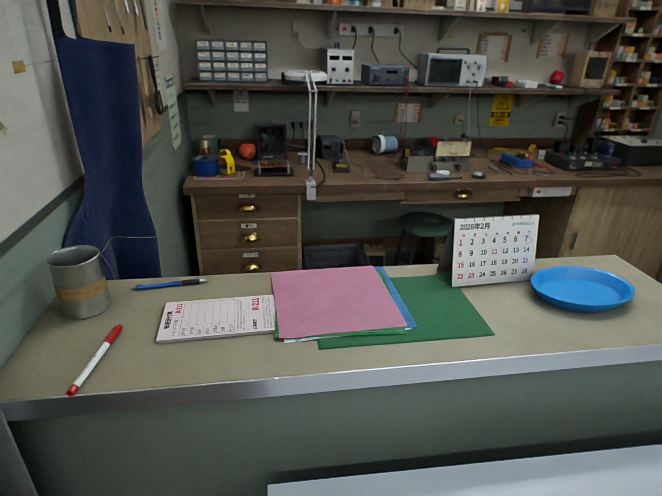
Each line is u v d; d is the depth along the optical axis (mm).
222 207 1914
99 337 674
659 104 2502
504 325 736
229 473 700
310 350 662
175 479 687
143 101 1367
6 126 652
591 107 2502
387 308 759
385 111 2441
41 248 738
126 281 823
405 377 645
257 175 1956
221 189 1835
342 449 717
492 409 731
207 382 596
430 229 2272
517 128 2612
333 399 663
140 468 664
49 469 636
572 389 741
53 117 801
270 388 613
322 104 2370
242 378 605
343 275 860
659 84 2449
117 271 983
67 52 753
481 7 2136
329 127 2432
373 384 641
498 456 793
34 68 740
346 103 2388
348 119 2429
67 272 674
